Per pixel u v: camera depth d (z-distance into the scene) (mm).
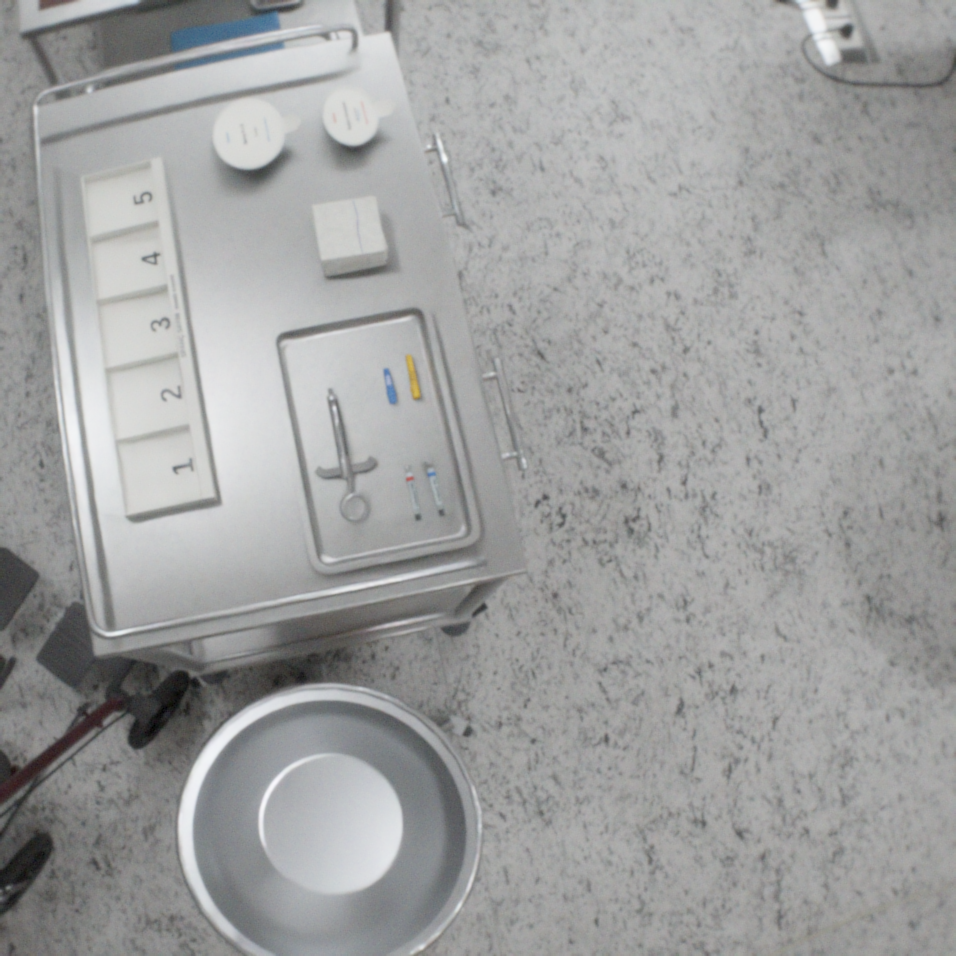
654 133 2178
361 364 1149
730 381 2079
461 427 1138
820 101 2199
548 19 2233
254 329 1159
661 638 1994
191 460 1131
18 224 2153
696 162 2166
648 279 2117
